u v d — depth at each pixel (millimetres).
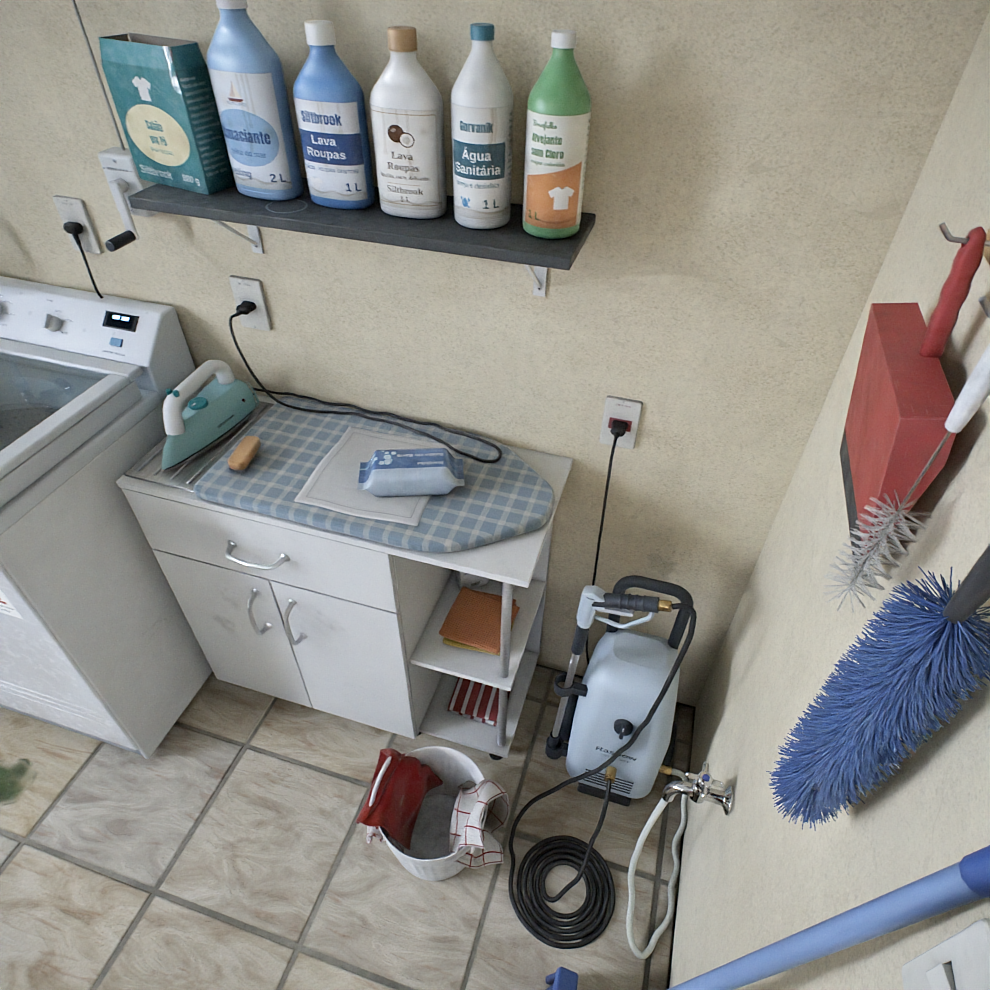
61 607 1370
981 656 461
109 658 1533
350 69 1073
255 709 1901
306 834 1651
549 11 944
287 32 1065
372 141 1138
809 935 578
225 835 1645
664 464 1401
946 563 612
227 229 1247
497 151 962
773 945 628
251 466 1373
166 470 1375
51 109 1281
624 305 1197
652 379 1278
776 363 1184
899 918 488
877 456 675
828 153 956
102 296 1508
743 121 961
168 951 1463
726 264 1098
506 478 1361
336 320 1408
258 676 1793
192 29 1105
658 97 973
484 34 885
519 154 1082
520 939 1493
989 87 759
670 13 905
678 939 1447
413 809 1582
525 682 1886
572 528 1606
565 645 1926
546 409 1398
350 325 1406
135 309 1478
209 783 1740
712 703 1670
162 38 1059
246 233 1333
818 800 638
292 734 1847
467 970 1450
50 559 1318
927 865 533
